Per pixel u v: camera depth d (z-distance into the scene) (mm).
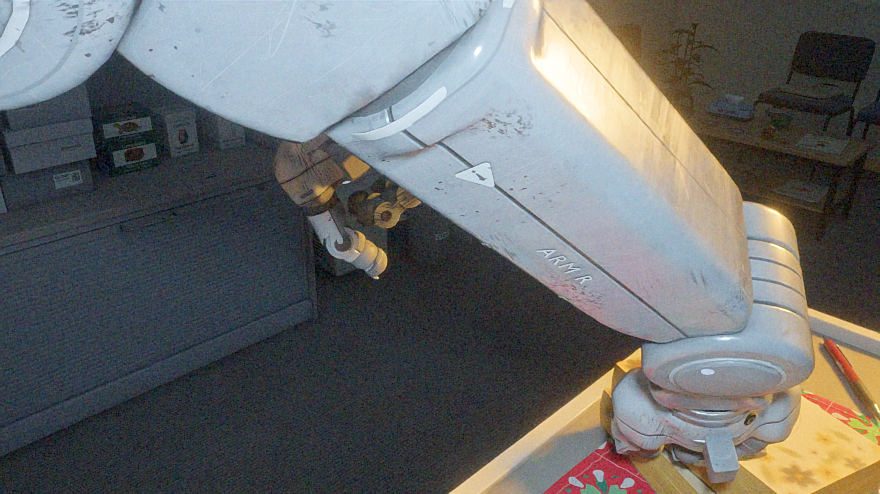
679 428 397
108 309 2212
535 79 165
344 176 518
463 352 2636
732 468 384
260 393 2392
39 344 2091
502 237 220
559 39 179
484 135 176
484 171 189
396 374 2504
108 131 2269
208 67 154
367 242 567
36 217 2023
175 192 2221
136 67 157
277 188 2525
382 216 540
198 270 2402
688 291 239
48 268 2035
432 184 198
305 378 2473
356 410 2321
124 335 2282
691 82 5056
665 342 282
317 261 3180
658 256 220
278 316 2698
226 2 140
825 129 4228
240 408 2319
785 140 3626
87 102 2118
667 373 299
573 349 2668
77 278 2107
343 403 2353
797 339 272
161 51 150
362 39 147
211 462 2093
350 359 2581
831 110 4213
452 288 3077
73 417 2225
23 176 2062
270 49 150
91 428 2217
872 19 4367
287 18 143
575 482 585
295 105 164
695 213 225
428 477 2055
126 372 2332
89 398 2239
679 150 229
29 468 2057
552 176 188
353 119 177
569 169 185
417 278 3154
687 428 393
